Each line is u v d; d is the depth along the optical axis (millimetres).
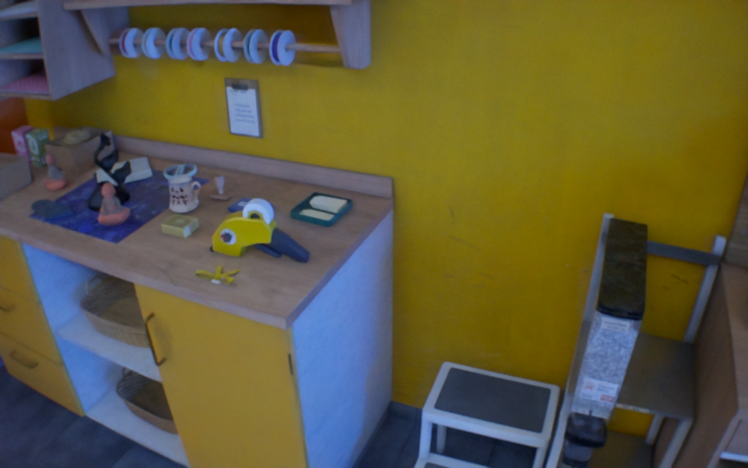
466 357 1895
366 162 1708
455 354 1907
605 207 1482
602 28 1283
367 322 1716
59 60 1694
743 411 948
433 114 1558
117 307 1920
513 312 1744
